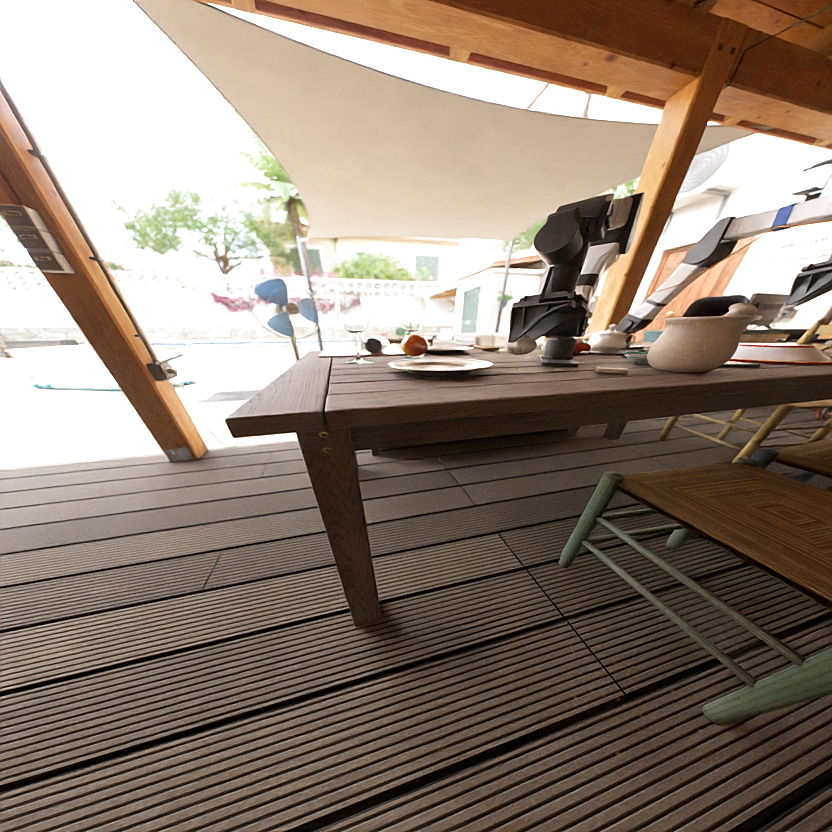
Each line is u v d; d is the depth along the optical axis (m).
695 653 0.565
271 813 0.382
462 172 1.993
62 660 0.561
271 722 0.470
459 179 2.094
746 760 0.426
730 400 0.512
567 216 0.361
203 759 0.430
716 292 3.132
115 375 1.135
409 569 0.768
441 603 0.672
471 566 0.776
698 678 0.526
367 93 1.298
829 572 0.354
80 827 0.372
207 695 0.507
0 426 1.957
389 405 0.284
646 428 1.828
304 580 0.737
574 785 0.404
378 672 0.538
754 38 1.041
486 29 0.893
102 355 1.087
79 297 0.977
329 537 0.426
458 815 0.379
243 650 0.577
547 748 0.439
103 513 1.014
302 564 0.789
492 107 1.383
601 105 3.947
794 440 1.618
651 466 1.328
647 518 0.968
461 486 1.171
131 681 0.528
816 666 0.341
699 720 0.469
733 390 0.410
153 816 0.380
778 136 1.594
